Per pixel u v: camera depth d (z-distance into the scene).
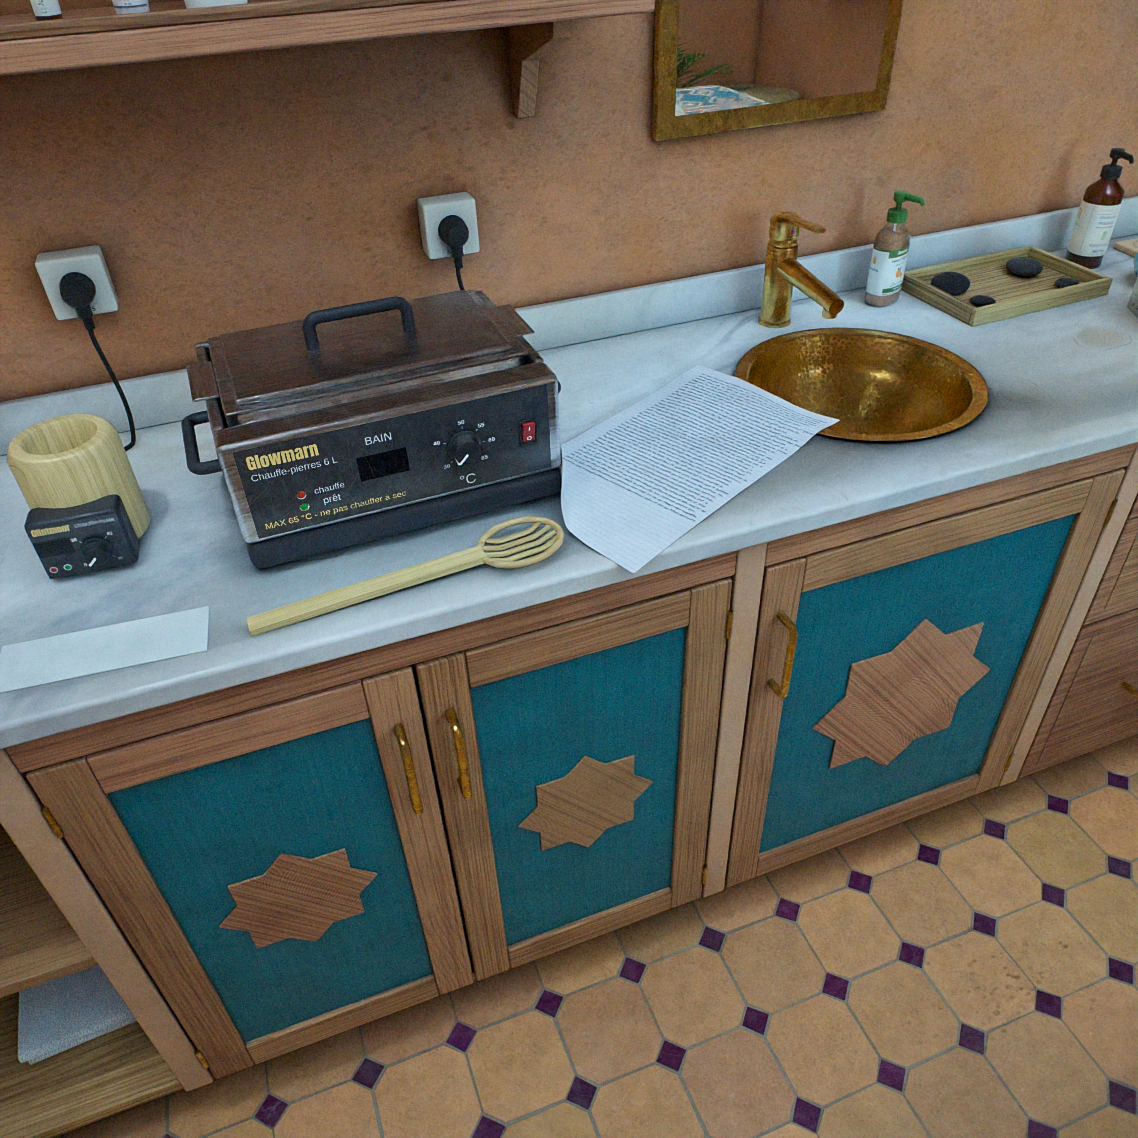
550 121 1.236
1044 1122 1.345
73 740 0.887
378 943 1.272
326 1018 1.321
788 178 1.411
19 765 0.882
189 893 1.078
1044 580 1.340
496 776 1.155
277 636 0.919
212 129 1.102
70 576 1.008
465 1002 1.513
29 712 0.848
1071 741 1.659
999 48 1.411
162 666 0.890
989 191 1.559
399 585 0.958
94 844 0.971
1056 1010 1.469
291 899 1.145
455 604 0.949
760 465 1.134
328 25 0.911
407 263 1.278
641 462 1.147
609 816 1.287
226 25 0.881
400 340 1.030
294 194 1.175
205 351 1.067
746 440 1.182
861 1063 1.417
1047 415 1.207
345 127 1.151
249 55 1.072
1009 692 1.490
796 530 1.062
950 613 1.303
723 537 1.027
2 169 1.051
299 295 1.251
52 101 1.031
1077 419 1.196
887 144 1.438
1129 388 1.256
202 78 1.068
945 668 1.376
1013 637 1.401
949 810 1.774
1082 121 1.544
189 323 1.221
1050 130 1.532
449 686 1.023
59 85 1.025
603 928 1.453
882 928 1.589
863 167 1.446
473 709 1.069
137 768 0.932
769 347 1.386
